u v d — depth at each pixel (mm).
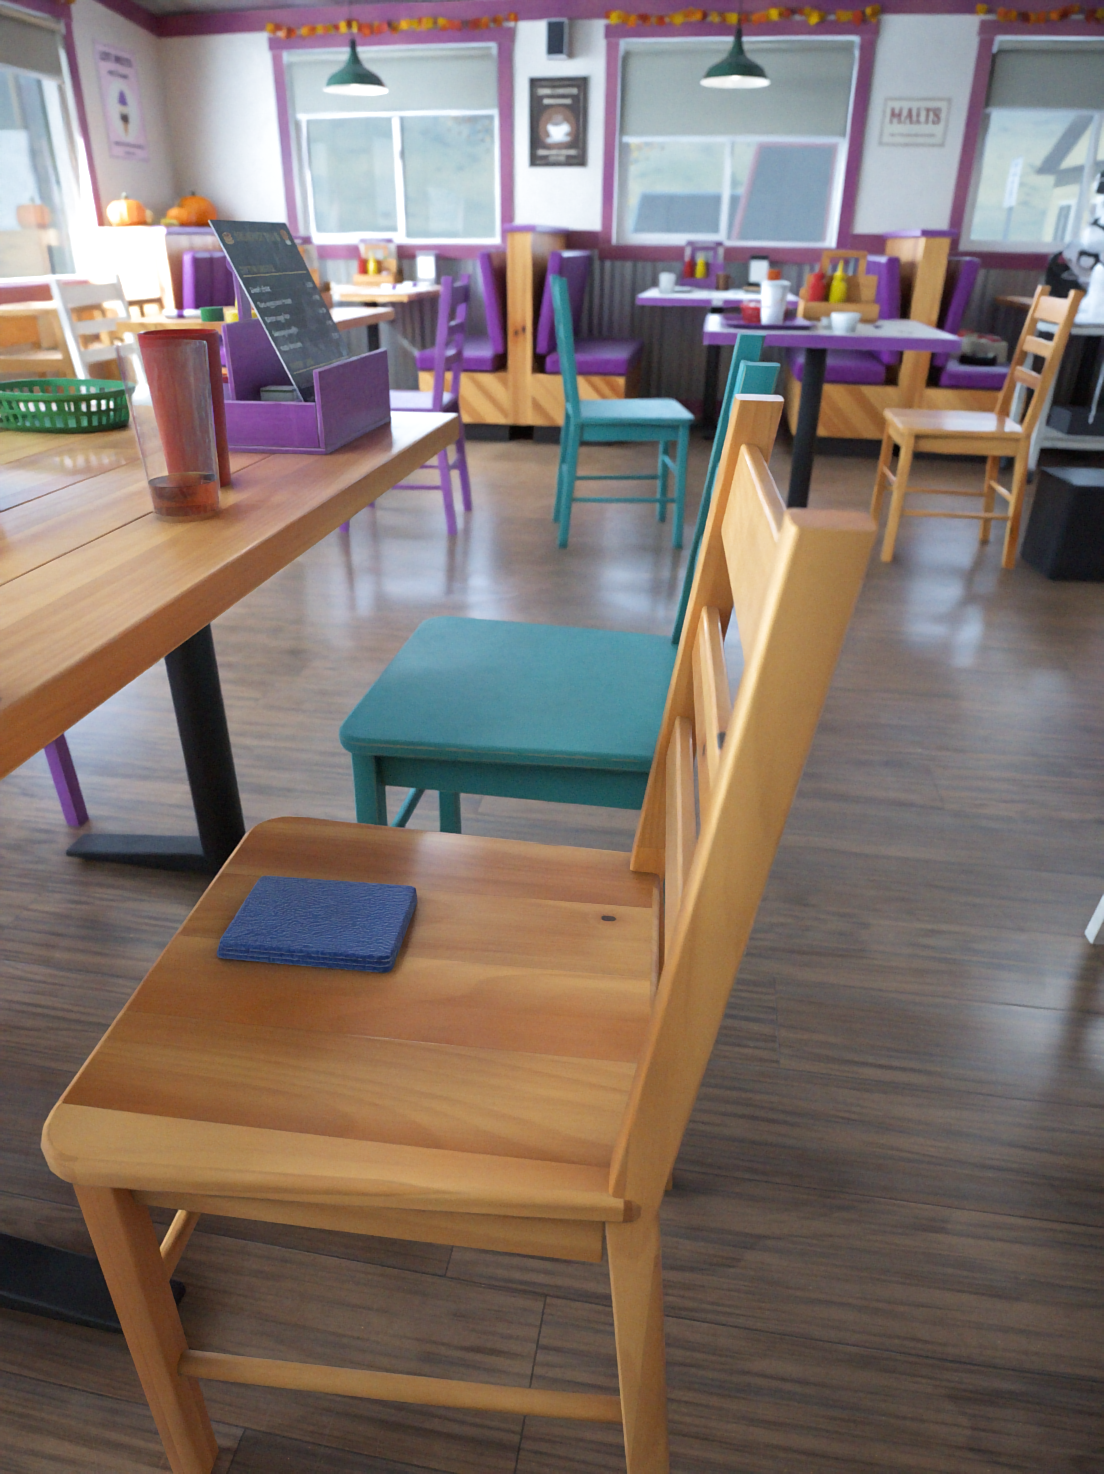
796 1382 896
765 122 5175
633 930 802
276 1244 1021
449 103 5399
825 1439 850
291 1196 590
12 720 533
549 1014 715
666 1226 1044
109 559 774
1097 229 3954
